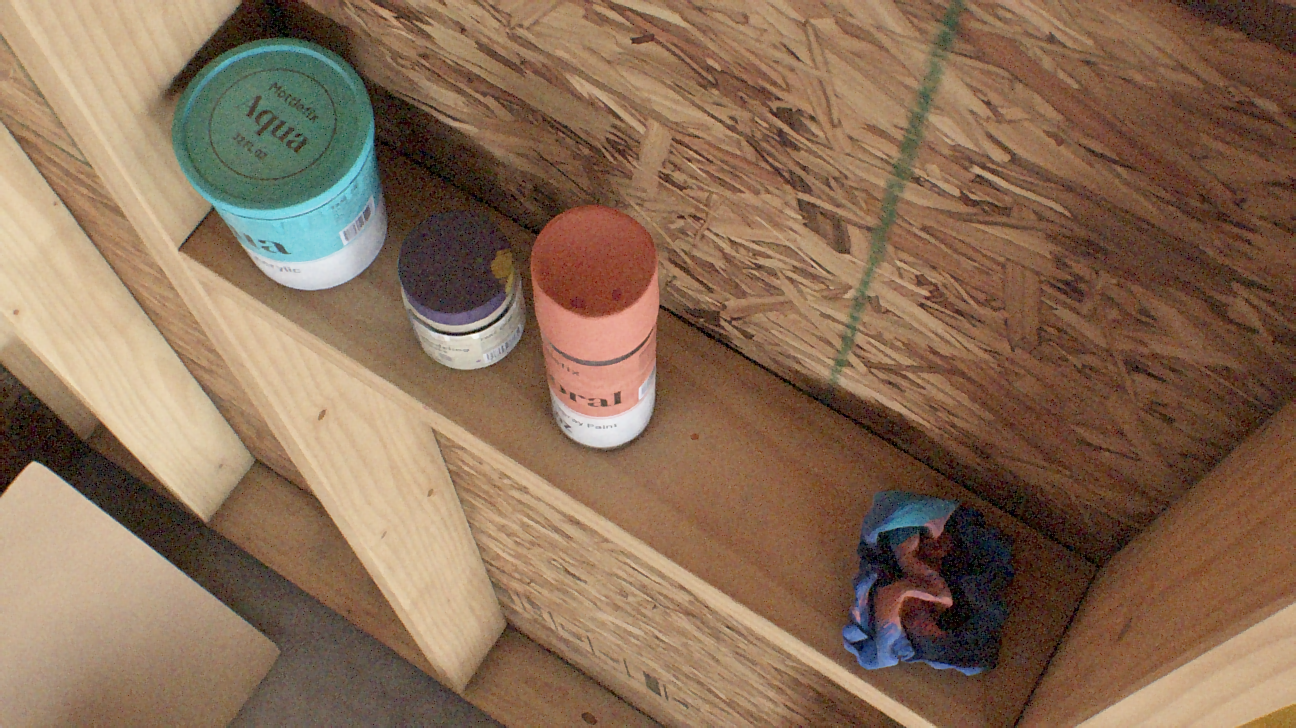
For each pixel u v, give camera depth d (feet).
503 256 2.926
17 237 5.757
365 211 3.022
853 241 2.477
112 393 6.994
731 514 3.020
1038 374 2.489
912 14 1.898
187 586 7.989
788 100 2.234
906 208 2.295
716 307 3.035
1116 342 2.266
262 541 8.679
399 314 3.178
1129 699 2.083
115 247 6.067
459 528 6.495
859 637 2.874
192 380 7.631
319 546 8.670
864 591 2.872
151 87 2.844
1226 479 2.229
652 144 2.605
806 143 2.306
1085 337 2.305
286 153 2.838
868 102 2.117
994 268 2.292
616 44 2.390
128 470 8.838
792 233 2.579
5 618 7.284
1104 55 1.756
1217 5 1.591
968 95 1.970
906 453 3.073
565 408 2.915
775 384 3.126
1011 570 2.900
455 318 2.899
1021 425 2.682
